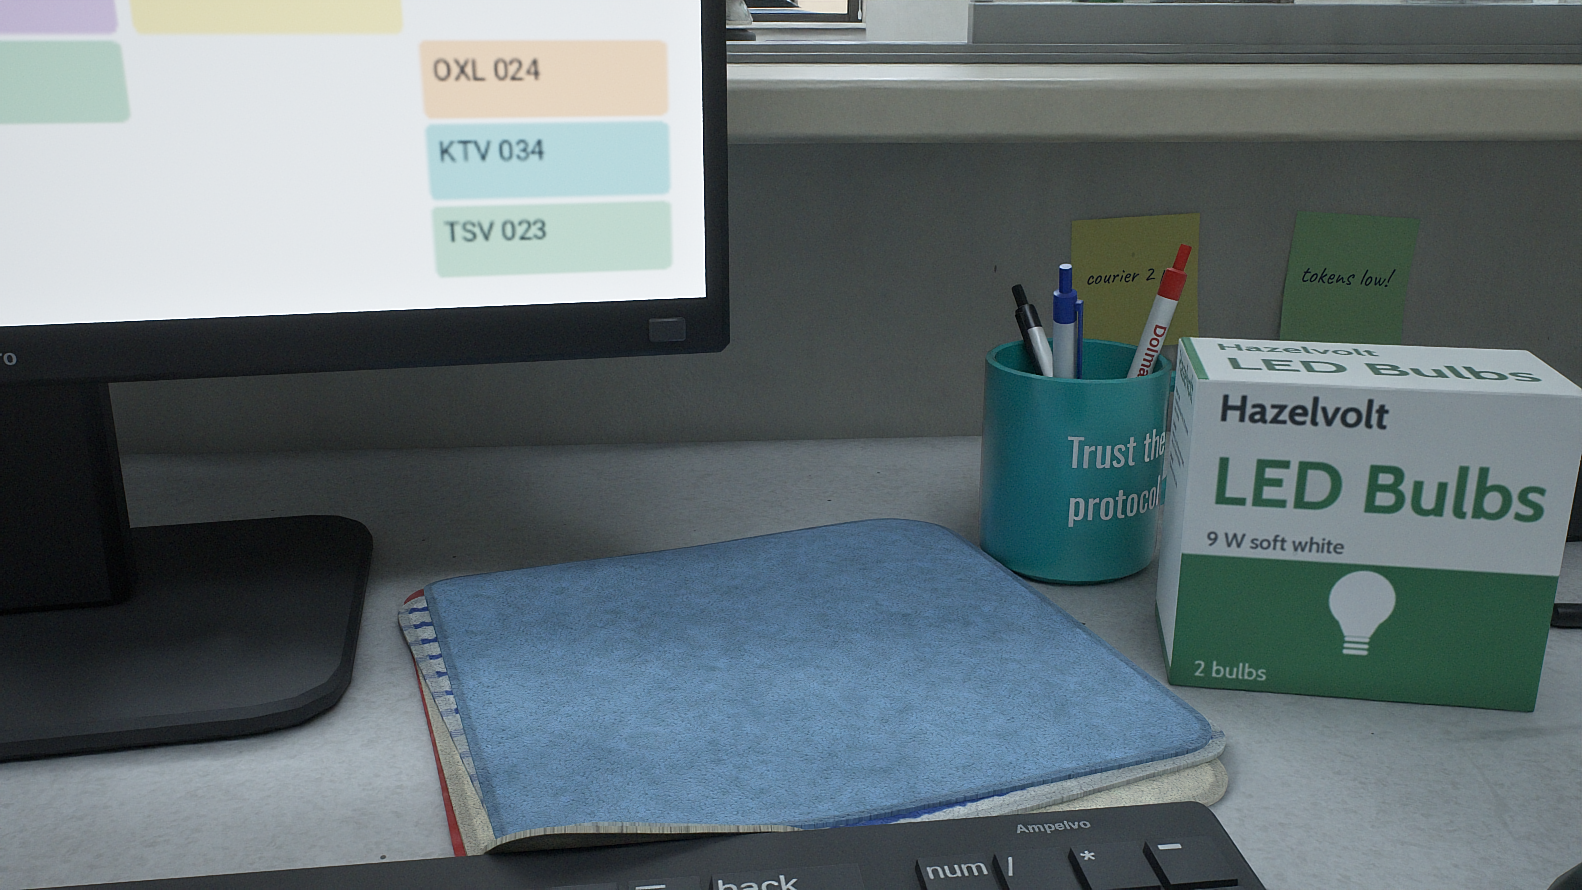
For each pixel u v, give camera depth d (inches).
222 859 16.44
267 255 19.37
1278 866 16.40
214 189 18.96
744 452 31.40
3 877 16.08
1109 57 32.10
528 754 18.17
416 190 19.56
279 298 19.58
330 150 19.15
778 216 31.14
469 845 16.43
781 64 30.92
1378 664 20.10
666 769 17.83
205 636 21.11
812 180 30.96
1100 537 23.82
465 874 14.80
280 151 19.01
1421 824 17.25
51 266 18.79
